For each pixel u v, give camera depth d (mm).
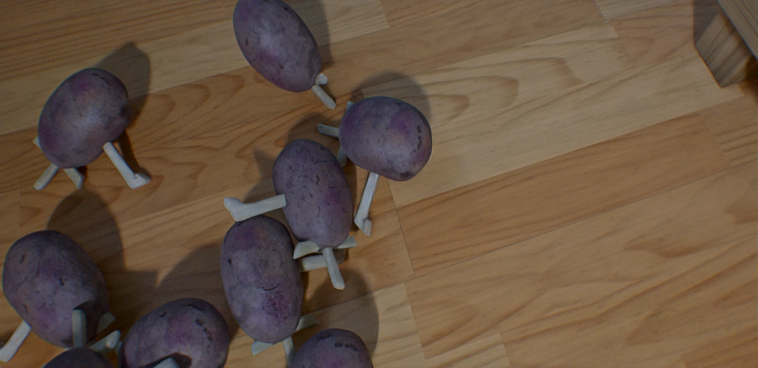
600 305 446
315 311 444
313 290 452
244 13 445
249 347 432
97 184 494
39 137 463
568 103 531
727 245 468
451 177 497
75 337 377
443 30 570
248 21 444
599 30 571
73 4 588
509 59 554
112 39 567
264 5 445
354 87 539
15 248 400
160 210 483
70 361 346
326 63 552
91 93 455
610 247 467
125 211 483
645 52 558
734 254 464
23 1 590
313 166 428
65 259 402
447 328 438
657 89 538
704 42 544
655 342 433
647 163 503
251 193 490
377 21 576
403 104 451
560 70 548
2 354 418
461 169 500
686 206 484
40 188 486
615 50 559
